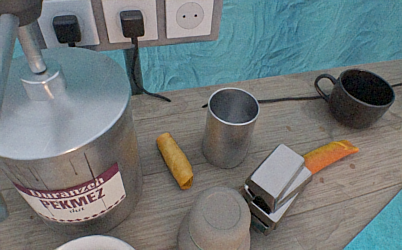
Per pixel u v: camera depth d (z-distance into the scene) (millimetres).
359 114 514
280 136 536
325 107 598
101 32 495
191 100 581
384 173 499
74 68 310
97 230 379
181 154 457
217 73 974
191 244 324
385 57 1224
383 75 688
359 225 432
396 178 494
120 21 480
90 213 340
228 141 423
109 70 318
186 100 580
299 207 445
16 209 406
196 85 986
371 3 971
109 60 331
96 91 292
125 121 302
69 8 441
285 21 917
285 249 401
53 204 308
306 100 608
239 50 967
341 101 527
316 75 666
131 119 329
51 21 447
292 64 1051
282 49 1004
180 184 433
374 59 1170
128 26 464
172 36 528
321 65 1120
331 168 498
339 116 545
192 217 299
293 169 379
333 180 482
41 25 447
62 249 322
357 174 494
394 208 451
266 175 370
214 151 453
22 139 248
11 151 241
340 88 524
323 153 486
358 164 508
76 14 451
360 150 529
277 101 596
